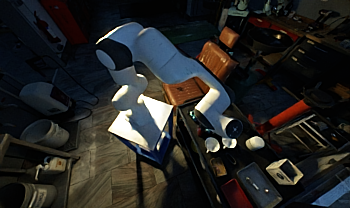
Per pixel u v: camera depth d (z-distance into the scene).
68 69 2.587
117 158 1.518
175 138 1.680
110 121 1.837
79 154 1.545
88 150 1.577
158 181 1.374
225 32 1.163
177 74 0.348
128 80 0.532
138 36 0.317
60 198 1.150
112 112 1.933
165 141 1.509
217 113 0.415
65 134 1.585
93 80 2.384
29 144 0.975
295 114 0.964
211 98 0.438
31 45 2.154
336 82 2.004
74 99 2.090
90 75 2.473
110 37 0.327
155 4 5.215
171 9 4.907
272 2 2.531
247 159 0.768
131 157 1.527
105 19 4.315
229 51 2.598
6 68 2.596
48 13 2.582
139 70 2.581
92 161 1.496
